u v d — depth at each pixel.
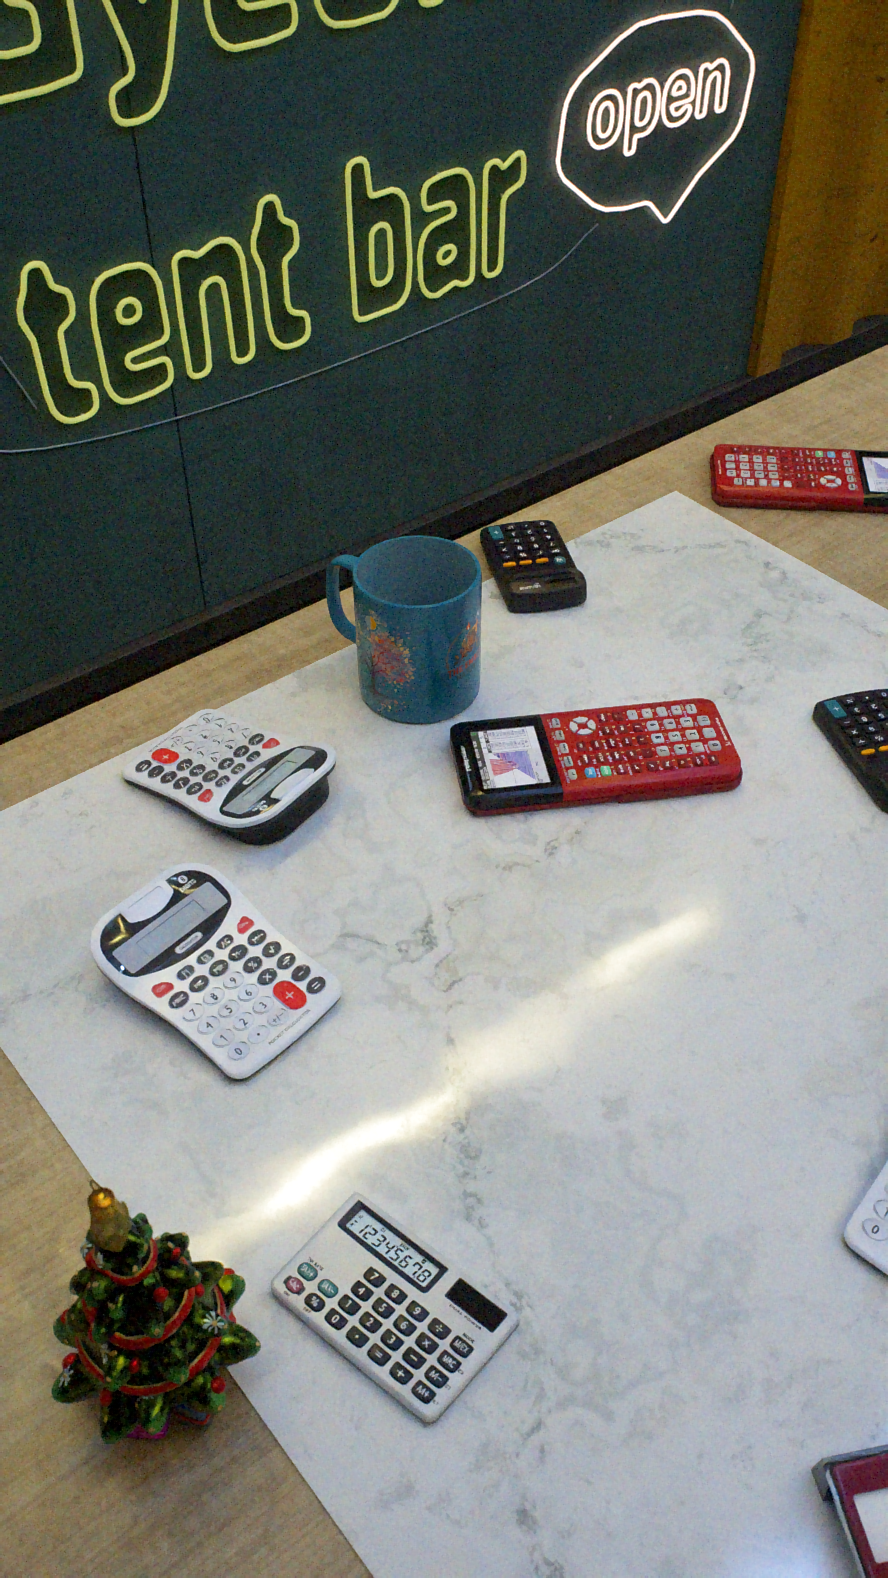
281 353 1.769
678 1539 0.588
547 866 0.876
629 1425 0.623
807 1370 0.641
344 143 1.664
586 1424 0.623
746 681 1.011
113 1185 0.712
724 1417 0.625
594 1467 0.610
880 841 0.891
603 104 1.877
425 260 1.836
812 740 0.963
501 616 1.071
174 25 1.448
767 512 1.180
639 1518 0.594
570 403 2.168
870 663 1.026
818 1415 0.626
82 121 1.451
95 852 0.887
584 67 1.834
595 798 0.912
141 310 1.599
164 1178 0.715
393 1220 0.688
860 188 2.316
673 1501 0.599
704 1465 0.610
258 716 0.984
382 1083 0.757
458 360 1.969
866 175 2.304
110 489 1.714
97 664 1.828
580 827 0.902
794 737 0.966
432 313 1.892
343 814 0.911
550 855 0.883
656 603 1.082
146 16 1.435
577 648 1.041
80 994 0.803
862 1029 0.782
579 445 2.235
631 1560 0.582
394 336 1.872
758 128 2.108
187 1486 0.606
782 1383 0.636
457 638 0.936
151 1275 0.563
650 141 1.980
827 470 1.198
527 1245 0.687
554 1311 0.662
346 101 1.636
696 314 2.247
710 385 2.370
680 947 0.827
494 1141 0.730
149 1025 0.786
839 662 1.027
